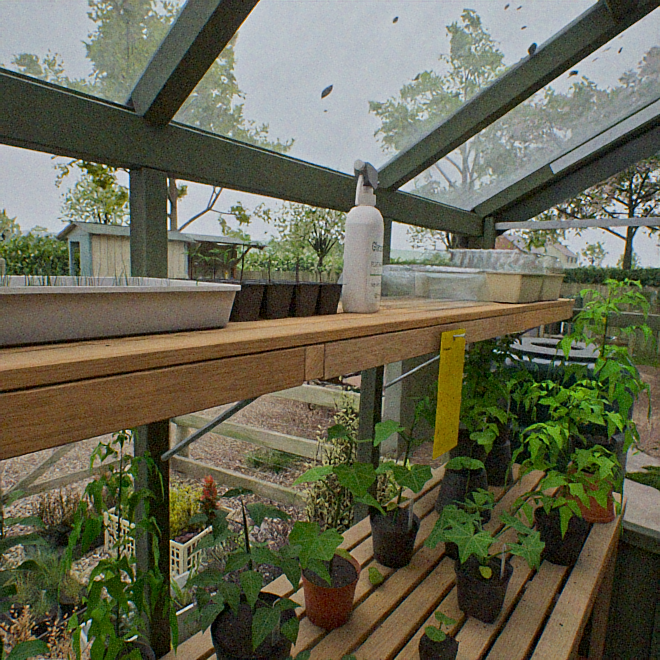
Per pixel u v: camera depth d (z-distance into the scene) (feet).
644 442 15.250
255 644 2.202
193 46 2.057
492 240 5.949
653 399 20.838
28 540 1.787
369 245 2.477
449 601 3.357
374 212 2.503
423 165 3.941
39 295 1.211
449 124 3.726
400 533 3.605
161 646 2.832
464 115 3.641
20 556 8.183
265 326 1.860
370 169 2.481
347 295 2.542
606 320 4.605
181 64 2.126
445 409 2.706
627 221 5.039
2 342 1.177
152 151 2.424
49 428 1.084
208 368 1.419
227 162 2.798
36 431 1.063
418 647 2.734
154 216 2.474
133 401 1.240
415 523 3.814
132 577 2.153
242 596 2.796
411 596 3.394
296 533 2.951
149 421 1.284
